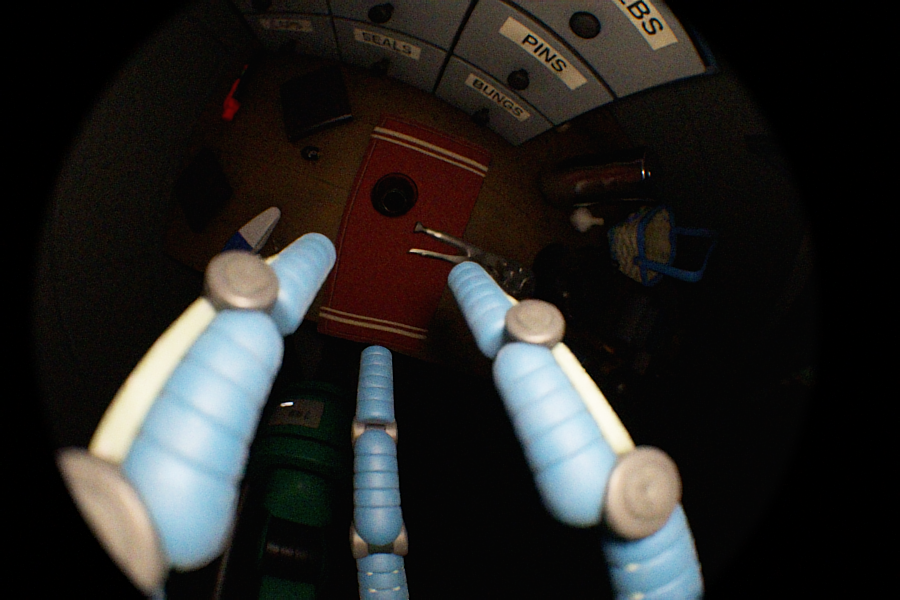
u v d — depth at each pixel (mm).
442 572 1816
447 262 309
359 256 281
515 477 2228
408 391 1542
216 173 167
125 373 141
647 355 511
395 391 1520
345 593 1094
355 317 314
